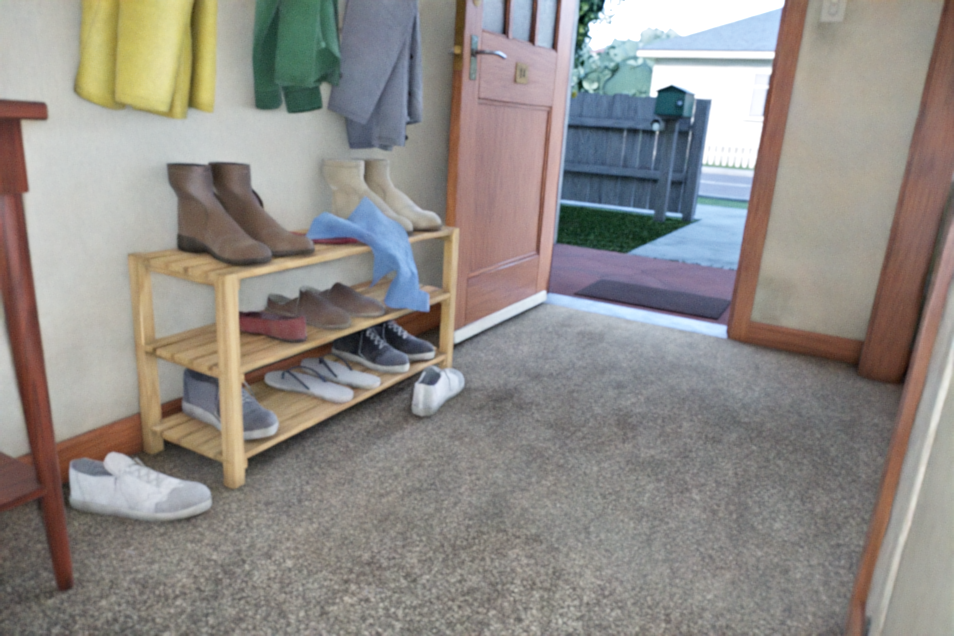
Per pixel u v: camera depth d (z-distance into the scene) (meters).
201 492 1.362
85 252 1.405
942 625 0.579
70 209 1.361
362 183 1.925
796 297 2.617
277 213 1.852
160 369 1.619
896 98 2.327
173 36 1.300
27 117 0.920
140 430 1.585
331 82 1.755
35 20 1.241
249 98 1.696
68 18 1.290
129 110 1.430
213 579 1.182
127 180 1.455
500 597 1.183
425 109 2.366
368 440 1.718
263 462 1.580
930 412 0.862
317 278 2.043
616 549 1.338
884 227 2.426
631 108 6.529
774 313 2.669
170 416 1.622
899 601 0.837
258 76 1.632
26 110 0.916
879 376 2.384
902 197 2.244
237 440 1.441
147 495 1.328
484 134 2.382
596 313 3.019
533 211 2.869
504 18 2.363
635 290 3.460
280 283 1.912
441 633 1.092
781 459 1.757
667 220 6.349
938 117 2.144
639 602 1.192
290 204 1.888
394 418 1.851
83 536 1.275
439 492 1.501
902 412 1.007
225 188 1.564
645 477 1.622
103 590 1.139
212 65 1.448
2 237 0.952
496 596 1.185
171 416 1.623
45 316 1.358
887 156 2.375
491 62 2.307
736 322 2.731
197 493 1.355
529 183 2.782
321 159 1.962
